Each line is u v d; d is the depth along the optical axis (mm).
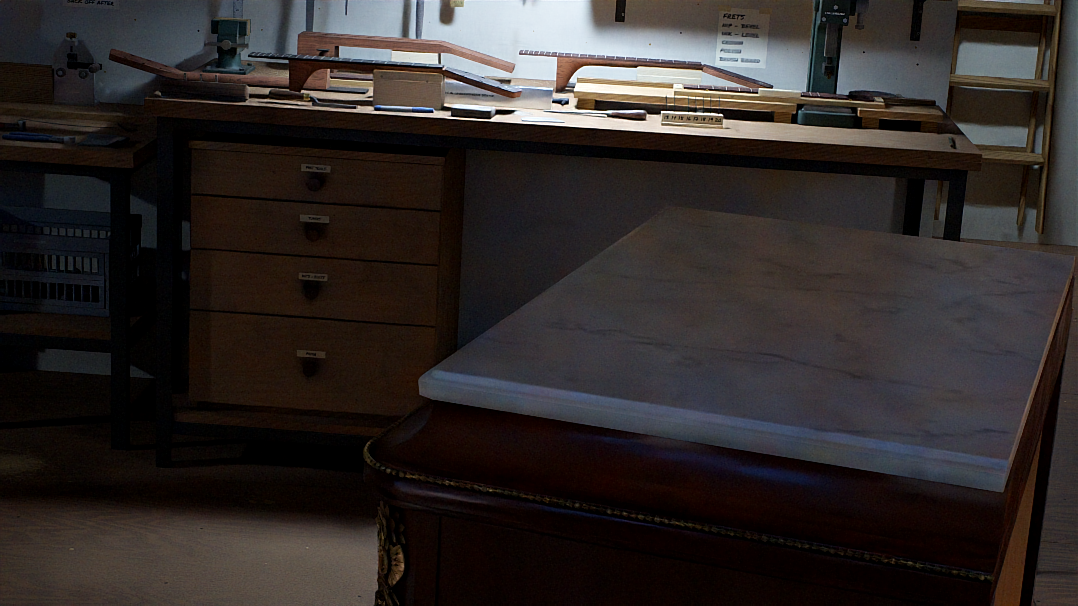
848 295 1447
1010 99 7439
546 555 1176
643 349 1274
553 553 1174
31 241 4691
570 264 5093
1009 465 1114
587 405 1167
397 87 4386
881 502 1121
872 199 4997
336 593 3928
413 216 4417
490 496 1161
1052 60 7301
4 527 4168
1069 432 5244
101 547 4091
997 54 7398
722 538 1117
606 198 5041
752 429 1138
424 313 4475
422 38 4964
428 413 1286
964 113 7465
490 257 5102
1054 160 7489
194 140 4400
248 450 4731
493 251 5098
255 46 4997
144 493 4410
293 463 4660
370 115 4304
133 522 4237
